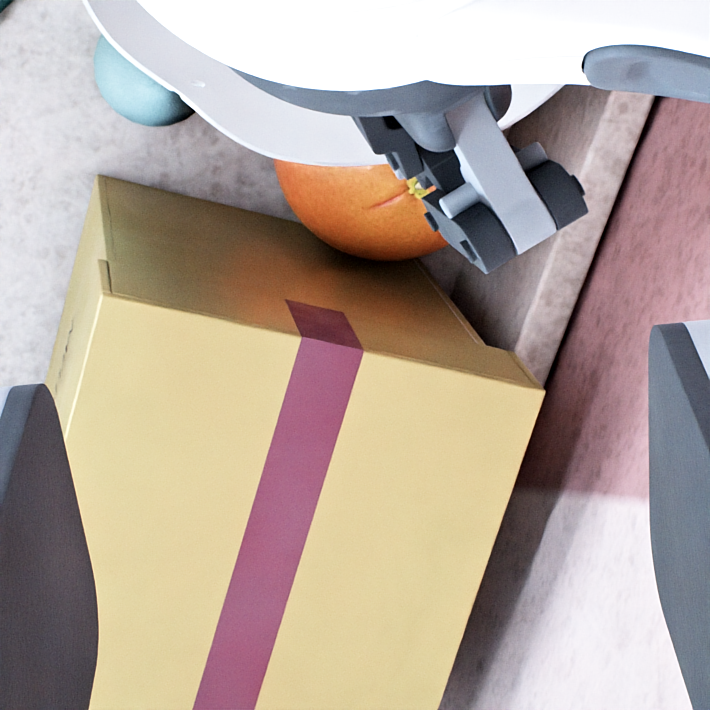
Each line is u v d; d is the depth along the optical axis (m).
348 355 0.439
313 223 0.535
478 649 0.545
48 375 0.582
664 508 0.103
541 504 0.524
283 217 0.588
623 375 0.489
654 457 0.105
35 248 0.575
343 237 0.532
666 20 0.213
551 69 0.233
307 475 0.449
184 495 0.444
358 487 0.454
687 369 0.094
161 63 0.491
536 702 0.491
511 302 0.544
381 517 0.458
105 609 0.452
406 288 0.540
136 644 0.457
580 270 0.525
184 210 0.555
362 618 0.468
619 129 0.511
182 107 0.522
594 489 0.489
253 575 0.457
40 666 0.094
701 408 0.090
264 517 0.451
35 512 0.096
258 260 0.518
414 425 0.450
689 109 0.492
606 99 0.509
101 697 0.461
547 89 0.484
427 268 0.605
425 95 0.286
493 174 0.321
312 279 0.515
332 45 0.216
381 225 0.522
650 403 0.105
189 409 0.436
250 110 0.481
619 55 0.218
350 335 0.449
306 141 0.473
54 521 0.101
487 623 0.543
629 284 0.501
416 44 0.217
